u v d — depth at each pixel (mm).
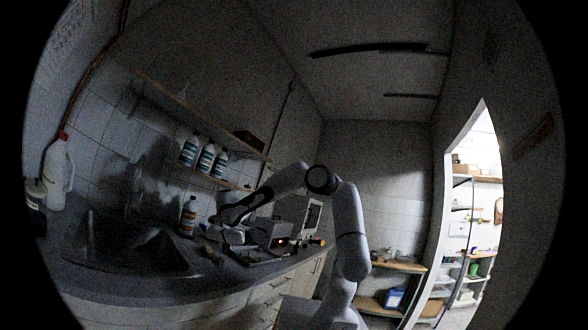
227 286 394
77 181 215
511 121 211
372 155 2026
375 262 1211
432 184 1467
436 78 1072
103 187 360
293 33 1233
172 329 179
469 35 358
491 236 892
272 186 589
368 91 1703
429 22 616
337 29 1076
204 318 304
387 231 1557
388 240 1504
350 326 322
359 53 1251
